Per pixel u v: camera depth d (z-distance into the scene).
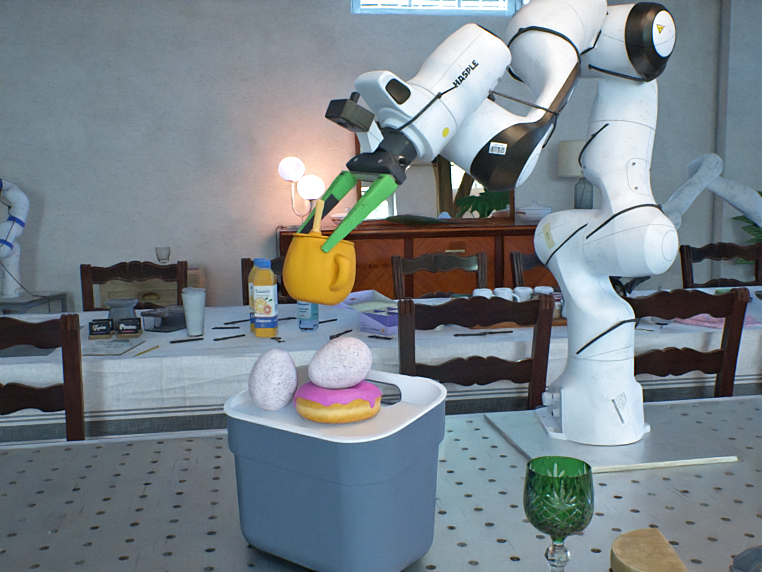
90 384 2.306
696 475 1.219
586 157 1.347
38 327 2.076
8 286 4.371
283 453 0.899
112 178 4.740
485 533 1.027
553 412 1.401
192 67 4.730
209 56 4.736
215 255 4.887
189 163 4.796
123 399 2.333
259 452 0.924
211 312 3.229
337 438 0.844
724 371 2.446
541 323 2.323
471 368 2.320
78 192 4.721
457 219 5.017
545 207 4.754
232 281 4.922
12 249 4.326
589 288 1.354
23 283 4.739
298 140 4.875
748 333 2.590
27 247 4.717
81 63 4.635
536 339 2.335
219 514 1.101
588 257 1.321
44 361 2.406
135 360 2.307
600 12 1.206
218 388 2.368
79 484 1.222
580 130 5.135
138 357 2.435
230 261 4.905
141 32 4.663
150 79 4.703
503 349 2.473
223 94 4.775
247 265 3.662
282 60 4.802
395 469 0.856
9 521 1.090
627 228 1.266
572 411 1.356
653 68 1.252
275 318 2.751
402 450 0.862
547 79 1.118
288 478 0.908
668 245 1.252
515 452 1.334
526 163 1.027
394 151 0.948
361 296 3.025
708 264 5.386
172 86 4.726
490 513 1.089
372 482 0.846
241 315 3.197
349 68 4.867
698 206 5.322
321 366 0.907
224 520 1.081
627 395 1.344
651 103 1.321
